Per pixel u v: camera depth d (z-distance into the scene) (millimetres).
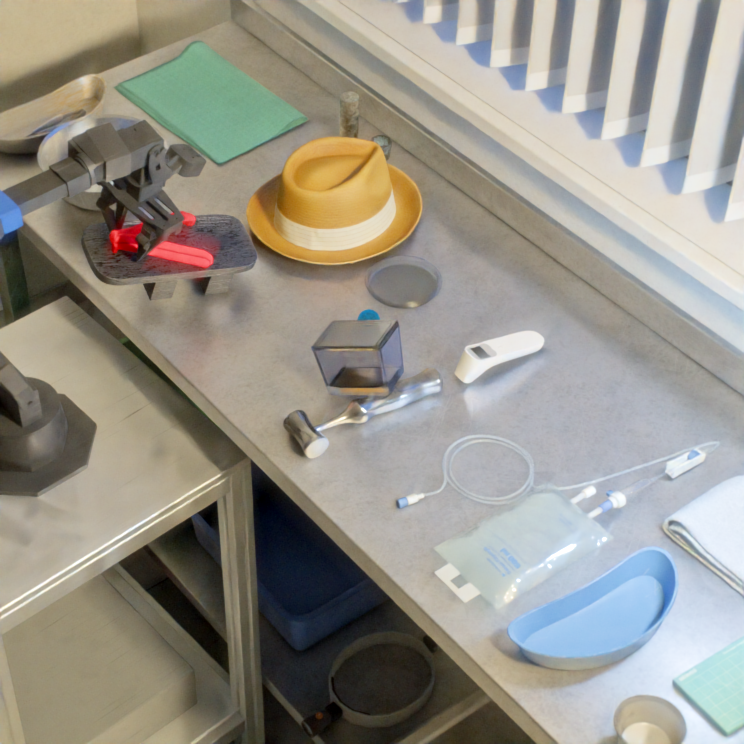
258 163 2761
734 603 2094
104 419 2492
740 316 2354
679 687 1997
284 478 2262
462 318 2480
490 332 2457
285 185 2560
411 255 2586
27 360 2586
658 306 2418
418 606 2095
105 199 2370
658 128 2391
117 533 2331
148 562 3305
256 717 2897
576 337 2447
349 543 2180
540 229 2569
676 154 2437
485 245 2601
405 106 2808
